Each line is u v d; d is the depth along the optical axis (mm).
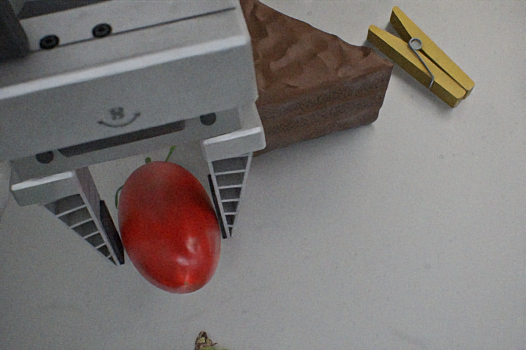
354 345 342
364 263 359
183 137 242
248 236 366
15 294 355
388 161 383
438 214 369
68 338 346
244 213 371
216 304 352
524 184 376
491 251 361
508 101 397
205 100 167
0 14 142
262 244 364
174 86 160
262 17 344
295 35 336
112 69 151
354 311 349
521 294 351
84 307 352
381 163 382
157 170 308
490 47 412
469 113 394
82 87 153
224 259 361
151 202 286
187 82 160
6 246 366
